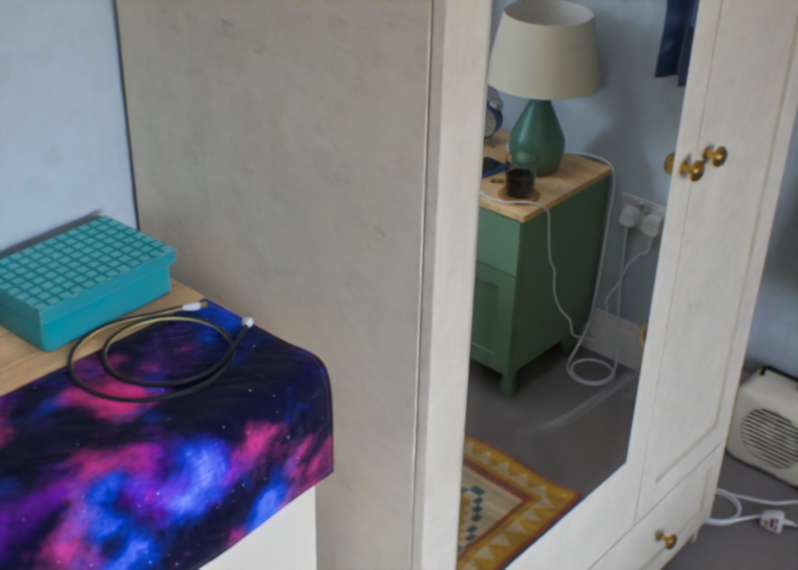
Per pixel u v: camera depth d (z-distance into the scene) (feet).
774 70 6.208
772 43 6.056
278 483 4.682
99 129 5.289
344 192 4.495
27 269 4.889
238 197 4.976
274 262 4.977
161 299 5.127
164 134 5.174
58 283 4.794
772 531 8.442
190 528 4.342
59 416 4.368
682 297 6.297
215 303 5.100
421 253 4.333
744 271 6.977
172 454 4.205
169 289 5.160
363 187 4.410
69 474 4.061
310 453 4.788
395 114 4.148
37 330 4.701
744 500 8.739
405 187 4.254
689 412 7.132
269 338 4.865
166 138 5.175
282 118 4.580
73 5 4.951
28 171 5.078
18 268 4.895
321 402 4.728
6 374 4.607
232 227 5.089
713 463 7.786
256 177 4.837
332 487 5.329
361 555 5.379
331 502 5.382
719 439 7.698
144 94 5.162
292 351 4.765
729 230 6.546
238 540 4.582
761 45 5.956
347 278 4.682
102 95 5.234
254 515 4.618
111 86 5.254
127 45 5.109
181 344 4.812
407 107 4.094
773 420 8.734
